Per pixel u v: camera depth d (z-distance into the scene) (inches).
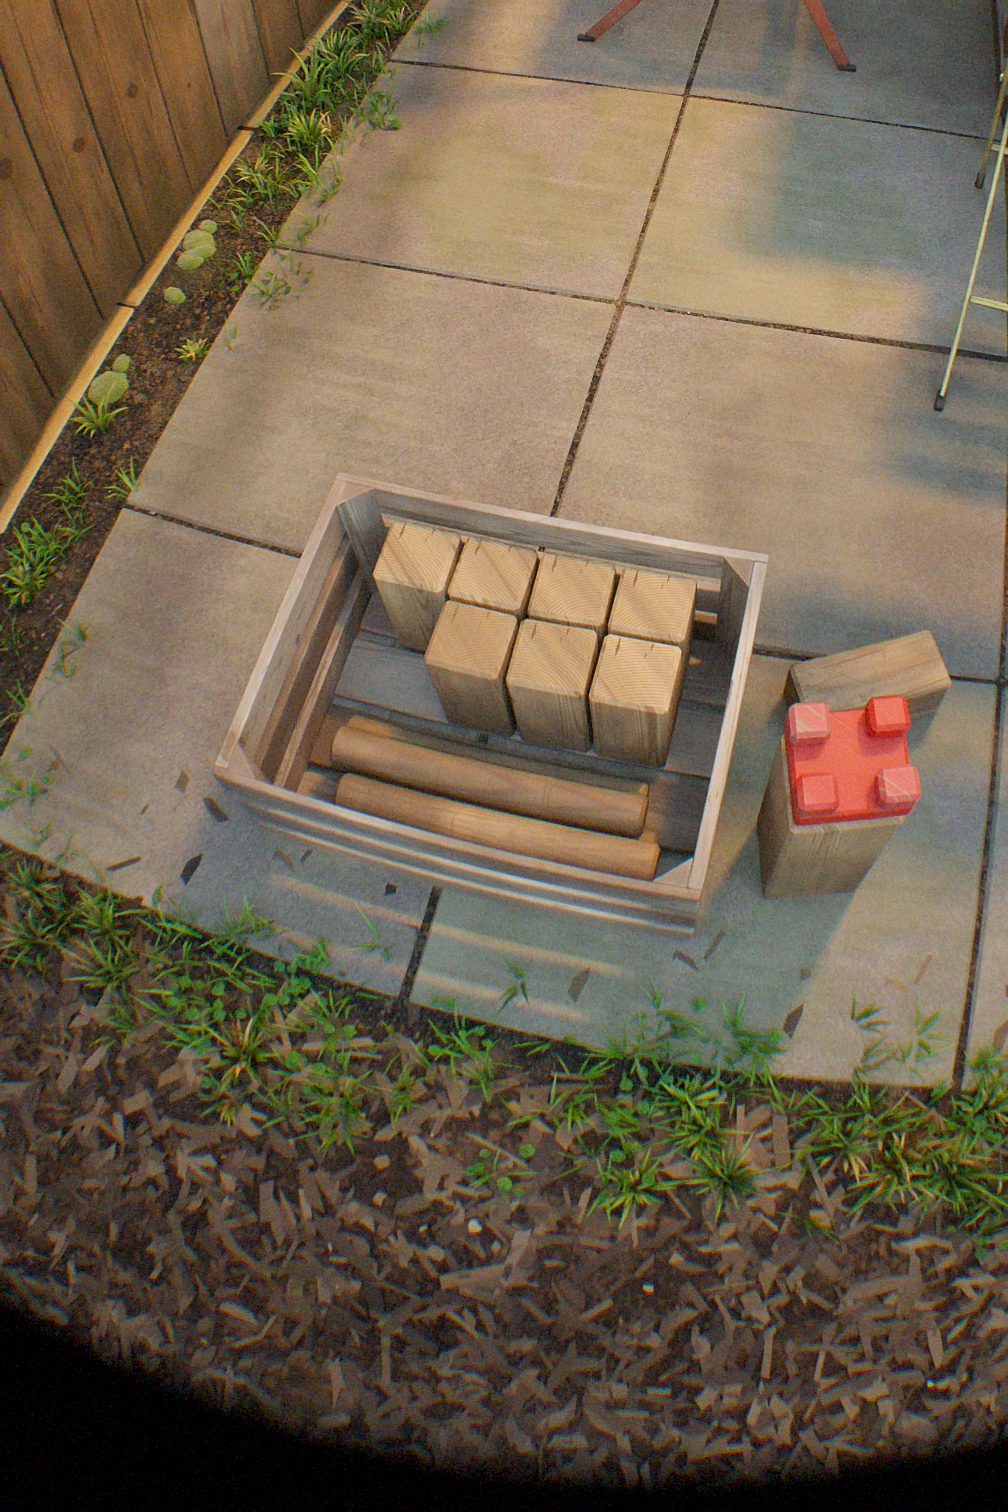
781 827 33.08
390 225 64.09
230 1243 25.41
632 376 56.39
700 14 79.94
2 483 48.08
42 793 38.70
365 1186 28.26
